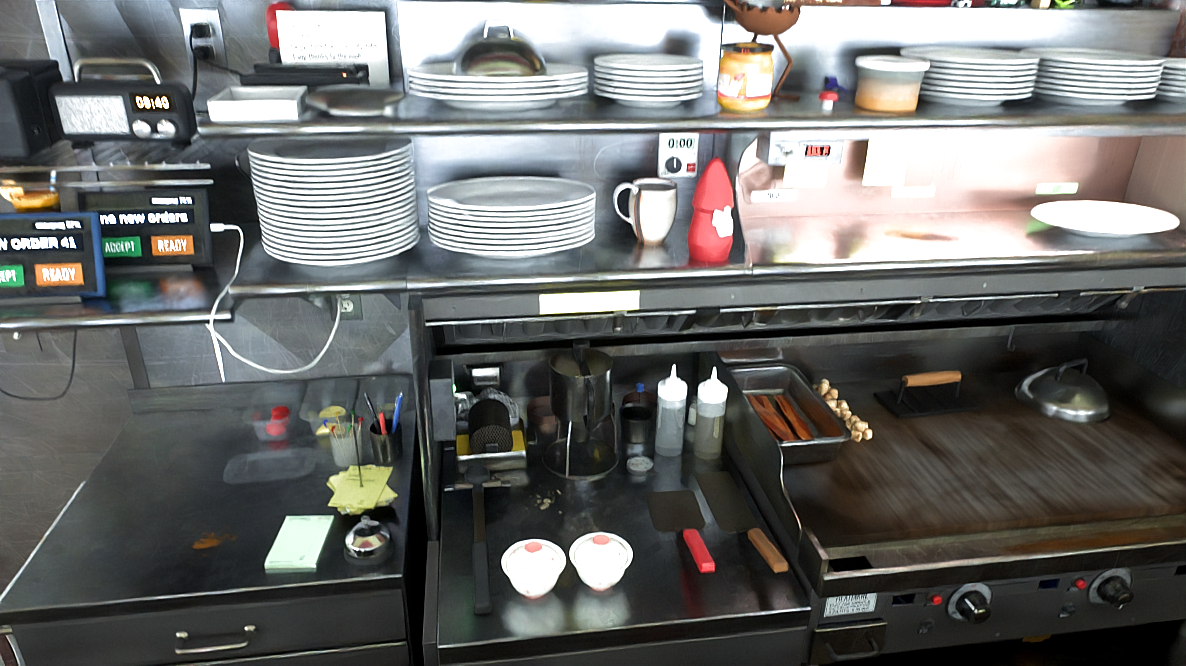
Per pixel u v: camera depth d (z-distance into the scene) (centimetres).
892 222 161.2
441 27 139.1
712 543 144.9
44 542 141.9
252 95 128.4
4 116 115.6
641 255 140.4
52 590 131.3
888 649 142.1
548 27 141.8
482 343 166.7
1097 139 167.7
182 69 155.2
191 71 155.3
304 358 184.1
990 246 148.4
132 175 161.9
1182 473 157.2
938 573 132.0
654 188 147.9
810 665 146.9
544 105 128.4
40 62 127.3
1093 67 134.7
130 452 167.9
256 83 130.4
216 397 183.5
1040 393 178.0
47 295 127.3
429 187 150.4
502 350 171.5
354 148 136.2
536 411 186.1
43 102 124.5
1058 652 156.8
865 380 189.9
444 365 143.0
